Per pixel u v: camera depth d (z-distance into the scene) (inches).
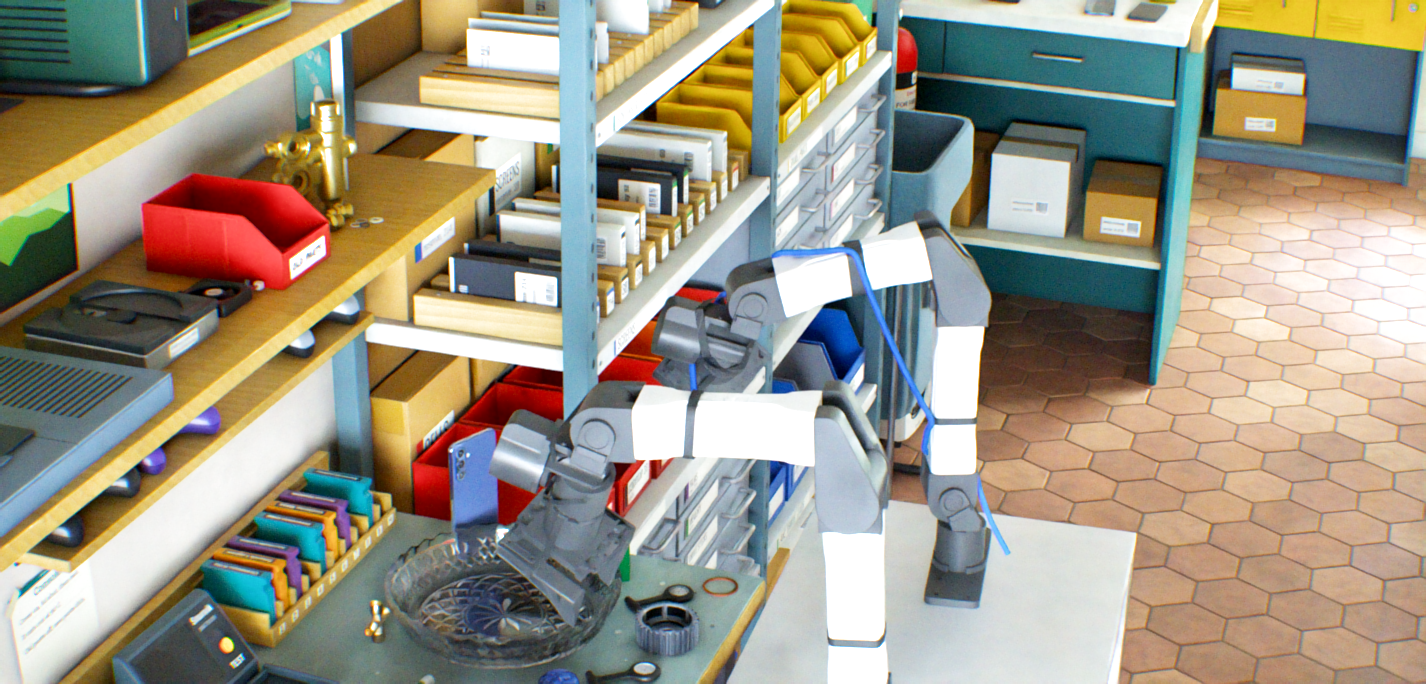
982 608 105.08
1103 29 200.77
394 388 115.83
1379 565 181.42
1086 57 203.43
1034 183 215.09
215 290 86.20
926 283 175.99
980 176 220.31
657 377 106.00
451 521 105.96
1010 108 228.04
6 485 69.03
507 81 105.22
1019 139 219.53
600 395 84.01
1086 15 203.25
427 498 115.50
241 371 81.18
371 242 92.79
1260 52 285.75
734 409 82.56
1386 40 266.19
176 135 95.06
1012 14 203.07
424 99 106.30
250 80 78.59
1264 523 188.28
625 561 104.84
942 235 99.73
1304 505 191.52
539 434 84.52
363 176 100.70
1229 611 174.27
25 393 75.56
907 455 199.69
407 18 113.44
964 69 207.76
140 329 80.88
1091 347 223.31
